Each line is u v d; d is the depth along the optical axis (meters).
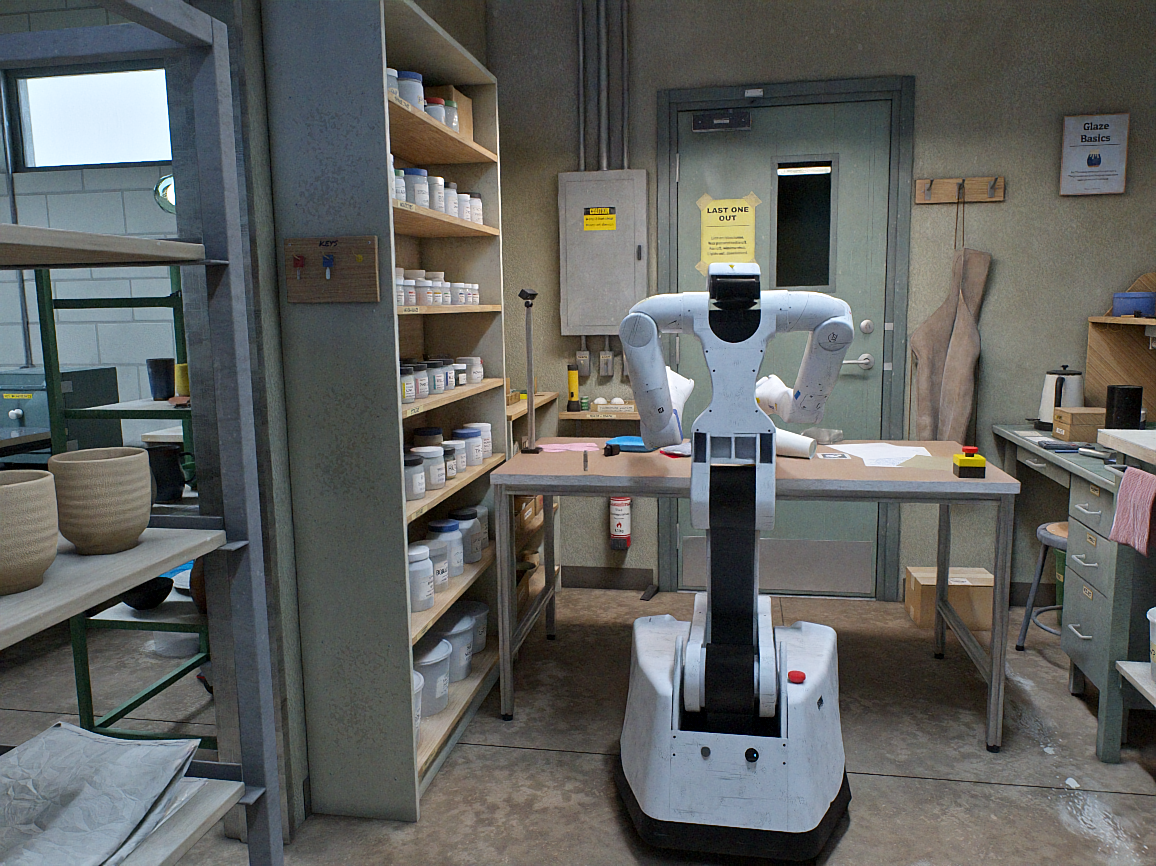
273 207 2.025
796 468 2.593
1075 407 3.170
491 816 2.201
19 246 0.593
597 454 2.892
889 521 3.670
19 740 2.634
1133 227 3.367
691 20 3.543
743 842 1.934
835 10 3.444
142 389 4.218
